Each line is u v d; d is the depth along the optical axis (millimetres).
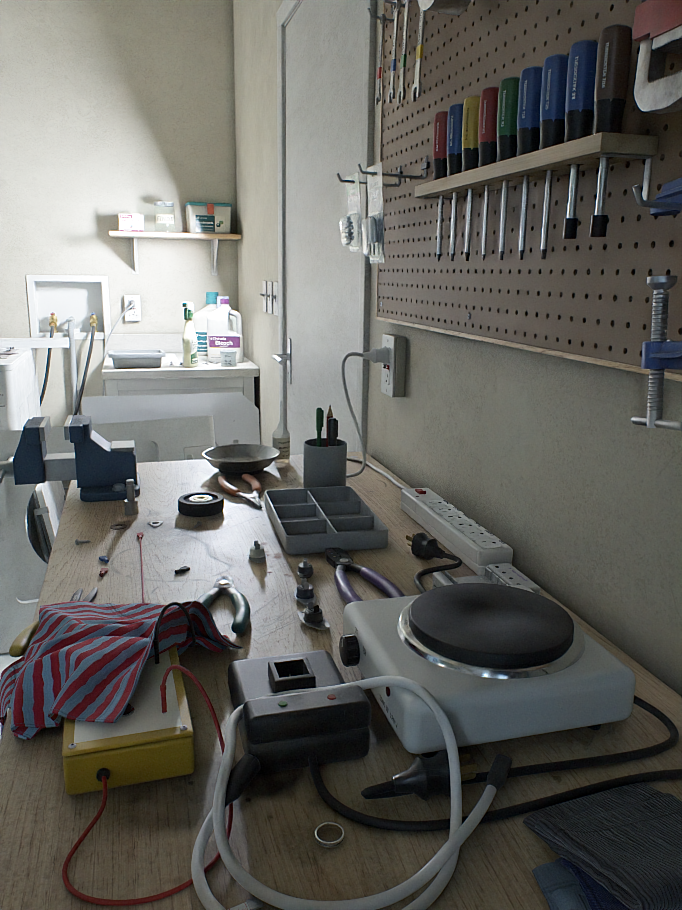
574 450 896
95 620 803
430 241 1221
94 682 624
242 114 3207
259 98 2798
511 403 1040
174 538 1111
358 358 1692
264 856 510
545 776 596
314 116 2026
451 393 1235
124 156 3337
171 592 925
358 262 1705
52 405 3496
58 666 651
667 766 610
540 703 613
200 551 1061
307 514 1207
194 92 3353
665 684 734
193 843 521
